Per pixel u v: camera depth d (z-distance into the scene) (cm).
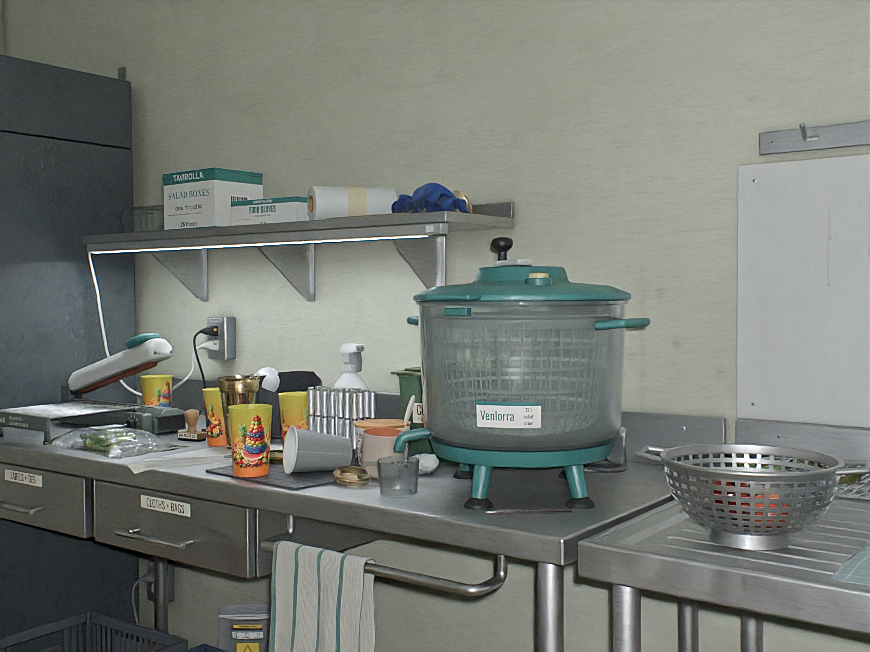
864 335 165.7
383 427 182.1
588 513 146.7
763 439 175.6
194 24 269.2
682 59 184.2
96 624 274.1
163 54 277.8
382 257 230.7
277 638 159.8
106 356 275.1
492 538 138.8
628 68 190.9
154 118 281.2
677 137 185.2
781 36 173.0
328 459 177.1
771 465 143.0
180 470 185.0
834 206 168.0
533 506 151.6
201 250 268.7
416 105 223.1
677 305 186.2
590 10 195.5
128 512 192.5
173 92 275.7
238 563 173.2
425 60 221.1
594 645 199.4
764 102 175.1
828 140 167.6
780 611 114.4
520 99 206.1
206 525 178.3
